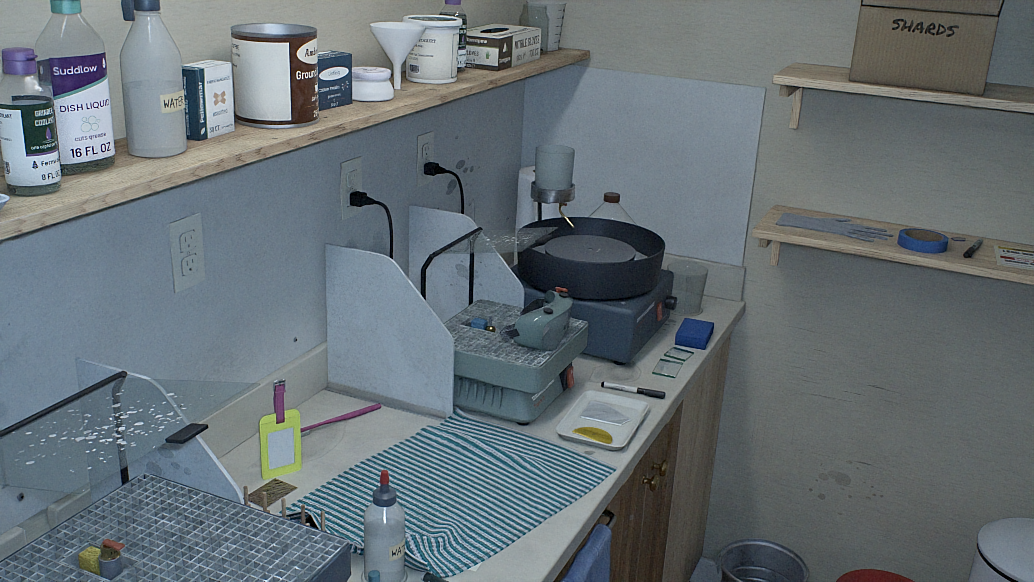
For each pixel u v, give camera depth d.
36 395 1.388
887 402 2.522
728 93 2.446
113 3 1.391
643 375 2.155
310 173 1.869
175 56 1.331
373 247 2.121
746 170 2.484
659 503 2.221
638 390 2.063
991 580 2.275
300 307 1.922
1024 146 2.221
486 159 2.536
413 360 1.924
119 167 1.297
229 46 1.618
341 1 1.869
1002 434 2.428
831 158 2.400
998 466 2.455
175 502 1.345
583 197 2.688
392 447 1.820
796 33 2.348
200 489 1.390
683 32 2.456
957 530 2.546
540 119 2.671
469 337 1.956
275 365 1.884
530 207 2.567
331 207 1.953
